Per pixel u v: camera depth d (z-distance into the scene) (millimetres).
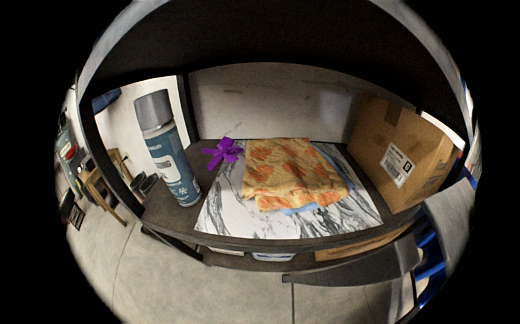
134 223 621
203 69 350
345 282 86
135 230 577
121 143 525
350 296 355
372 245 399
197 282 441
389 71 172
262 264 480
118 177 144
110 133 459
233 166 364
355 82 358
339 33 103
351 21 59
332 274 117
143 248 495
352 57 199
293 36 156
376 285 349
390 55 93
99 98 185
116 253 339
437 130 85
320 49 210
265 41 195
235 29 123
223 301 381
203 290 410
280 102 438
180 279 426
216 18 78
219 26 103
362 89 369
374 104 271
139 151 573
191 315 260
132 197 181
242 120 485
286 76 377
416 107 325
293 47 229
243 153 421
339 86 379
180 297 333
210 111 458
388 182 242
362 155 359
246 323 288
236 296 415
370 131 310
